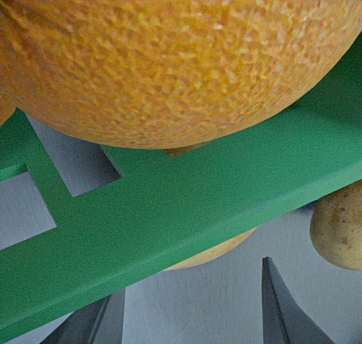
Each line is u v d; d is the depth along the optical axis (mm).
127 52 71
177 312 380
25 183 262
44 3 70
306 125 179
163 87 75
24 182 261
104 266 145
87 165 272
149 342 385
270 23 72
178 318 384
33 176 171
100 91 77
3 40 80
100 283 142
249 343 452
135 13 68
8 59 82
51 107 84
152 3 67
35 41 75
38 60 78
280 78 81
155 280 349
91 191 164
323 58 84
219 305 399
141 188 164
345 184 168
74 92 79
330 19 78
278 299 172
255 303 420
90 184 280
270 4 71
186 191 162
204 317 399
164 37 70
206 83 76
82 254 148
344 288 474
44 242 152
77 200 162
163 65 72
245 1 69
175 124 83
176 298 370
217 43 71
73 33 71
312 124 179
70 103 81
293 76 82
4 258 149
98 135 88
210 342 423
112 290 146
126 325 361
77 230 154
